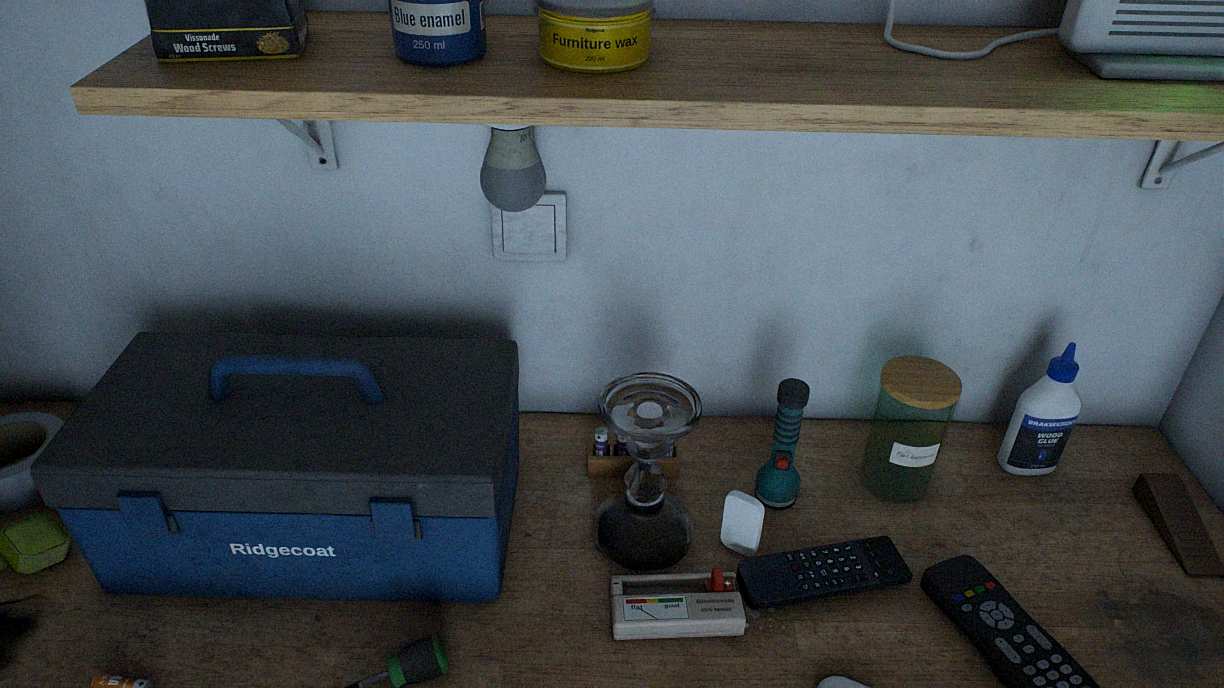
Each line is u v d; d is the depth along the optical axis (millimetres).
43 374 1080
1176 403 1068
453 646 819
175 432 793
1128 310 1004
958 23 823
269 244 970
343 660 804
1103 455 1053
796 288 994
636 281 991
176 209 947
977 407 1090
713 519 956
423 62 692
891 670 807
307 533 796
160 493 768
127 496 761
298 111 651
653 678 795
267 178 924
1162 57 707
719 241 960
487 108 647
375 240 965
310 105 648
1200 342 1027
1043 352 1040
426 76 675
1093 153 895
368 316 1024
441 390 850
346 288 1002
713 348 1044
